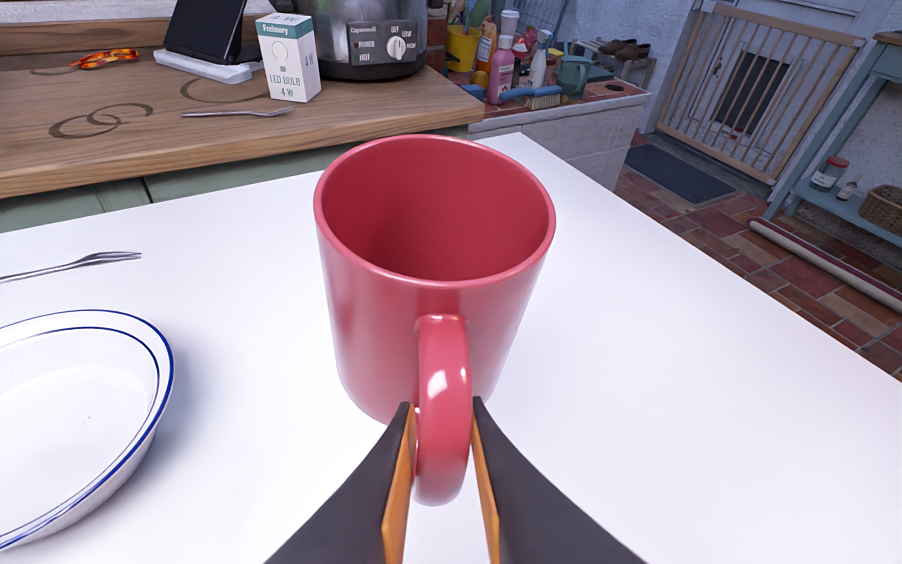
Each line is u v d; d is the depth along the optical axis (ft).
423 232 0.676
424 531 0.926
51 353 1.098
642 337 1.377
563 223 1.834
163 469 0.991
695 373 1.282
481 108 2.456
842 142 6.479
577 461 1.061
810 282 6.086
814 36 6.629
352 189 0.546
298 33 2.106
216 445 1.040
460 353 0.388
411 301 0.402
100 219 1.672
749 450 1.109
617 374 1.263
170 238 1.610
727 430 1.148
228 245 1.599
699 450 1.101
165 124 2.024
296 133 2.058
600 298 1.501
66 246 1.544
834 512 1.005
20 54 2.608
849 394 1.258
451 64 4.265
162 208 1.749
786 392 1.250
